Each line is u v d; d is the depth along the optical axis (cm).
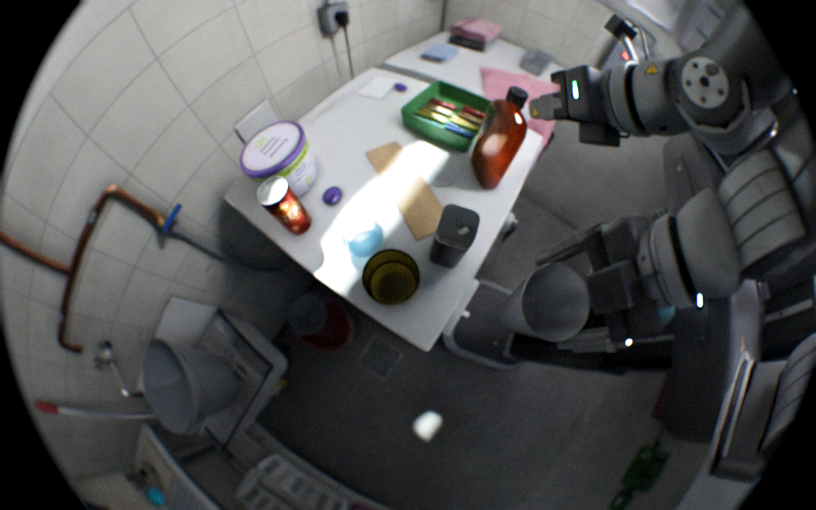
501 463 102.9
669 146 19.7
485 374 123.5
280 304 115.4
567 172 124.5
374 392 119.1
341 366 123.3
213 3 17.0
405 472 101.6
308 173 41.7
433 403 117.7
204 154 41.4
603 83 12.3
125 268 29.9
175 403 41.4
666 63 6.0
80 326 15.3
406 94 56.1
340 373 121.9
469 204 44.8
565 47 64.2
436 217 43.1
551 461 100.5
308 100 61.6
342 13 40.4
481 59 66.3
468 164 48.1
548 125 55.0
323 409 113.9
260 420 107.2
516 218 157.0
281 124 37.4
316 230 42.3
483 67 63.6
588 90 13.1
